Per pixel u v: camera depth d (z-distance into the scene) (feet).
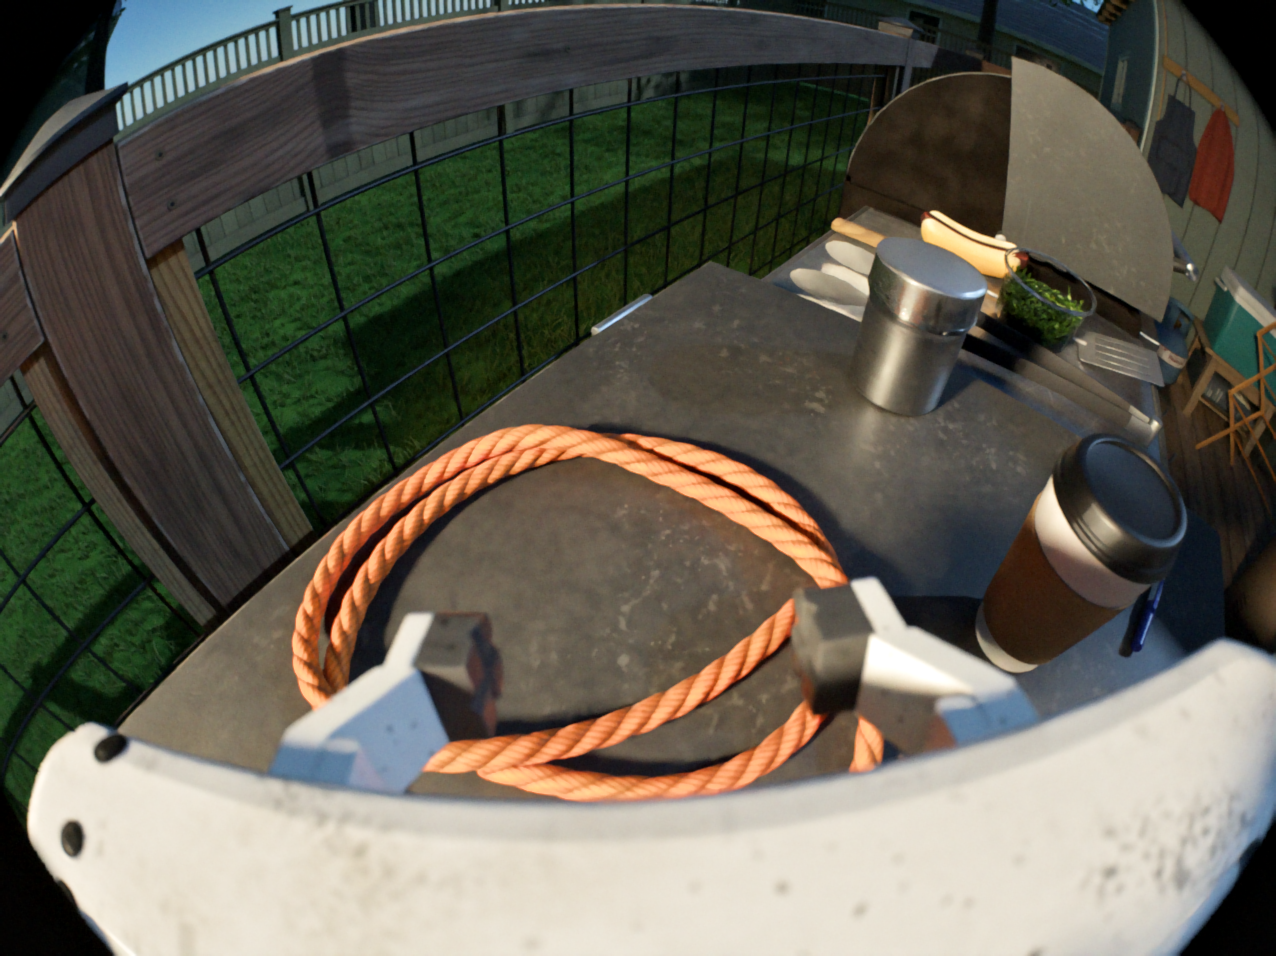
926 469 1.015
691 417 1.083
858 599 0.305
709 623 0.799
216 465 1.198
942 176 2.160
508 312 2.076
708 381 1.158
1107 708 0.167
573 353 1.209
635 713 0.665
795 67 29.848
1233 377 5.501
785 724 0.674
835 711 0.301
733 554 0.879
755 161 15.740
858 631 0.281
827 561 0.793
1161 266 1.613
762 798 0.170
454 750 0.585
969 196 2.134
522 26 1.271
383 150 14.452
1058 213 1.845
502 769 0.613
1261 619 3.131
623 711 0.670
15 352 0.577
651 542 0.890
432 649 0.292
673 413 1.089
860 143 2.307
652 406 1.101
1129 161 1.462
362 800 0.170
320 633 0.749
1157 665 0.706
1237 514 5.078
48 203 0.509
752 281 1.453
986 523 0.929
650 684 0.734
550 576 0.843
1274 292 4.961
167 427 1.030
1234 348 5.247
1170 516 0.488
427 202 13.141
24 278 0.539
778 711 0.709
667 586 0.838
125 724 0.580
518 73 1.371
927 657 0.252
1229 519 5.013
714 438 1.048
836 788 0.169
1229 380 5.589
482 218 12.062
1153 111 5.242
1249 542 4.712
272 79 0.837
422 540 0.875
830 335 1.298
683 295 1.385
